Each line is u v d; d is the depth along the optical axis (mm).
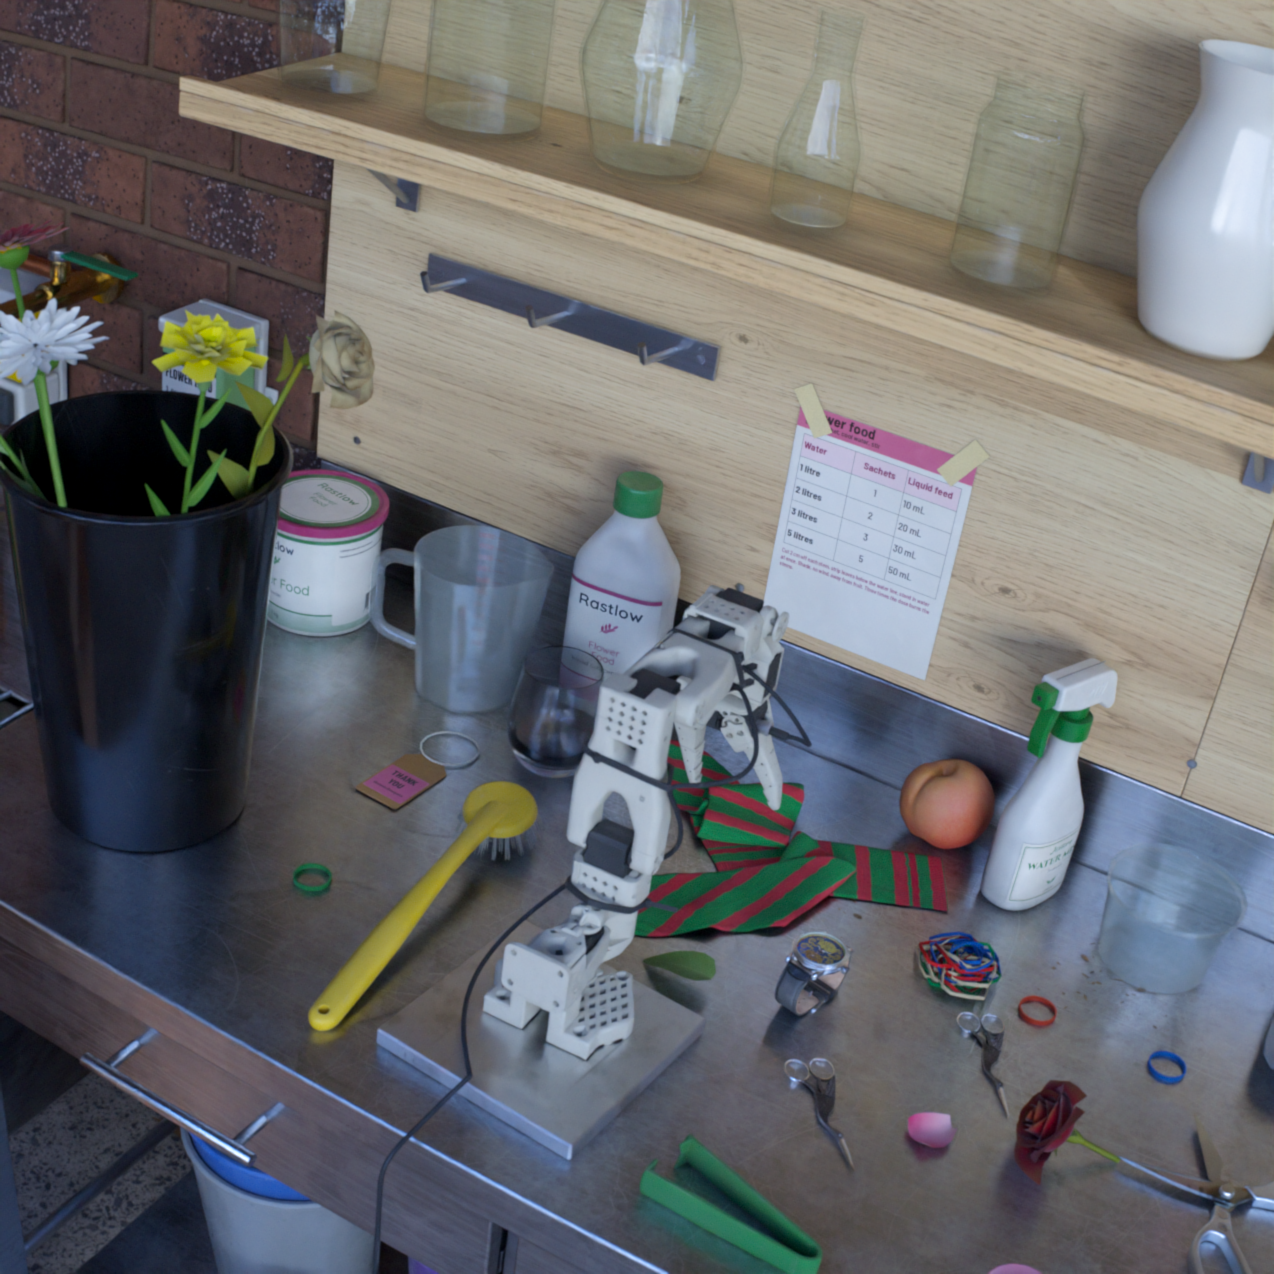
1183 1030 1397
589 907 1293
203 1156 1696
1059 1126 1224
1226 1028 1404
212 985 1302
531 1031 1286
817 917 1465
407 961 1355
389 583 1830
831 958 1349
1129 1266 1178
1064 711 1432
